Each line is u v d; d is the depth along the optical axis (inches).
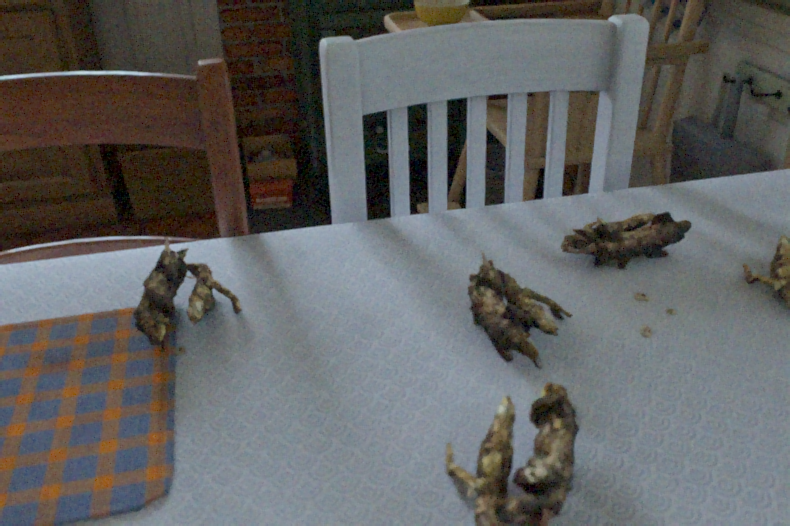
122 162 89.02
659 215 25.93
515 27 29.89
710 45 58.57
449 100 91.34
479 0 107.21
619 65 30.41
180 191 92.74
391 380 20.92
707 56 59.11
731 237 27.75
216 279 25.54
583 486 17.56
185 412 19.87
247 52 103.25
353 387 20.67
